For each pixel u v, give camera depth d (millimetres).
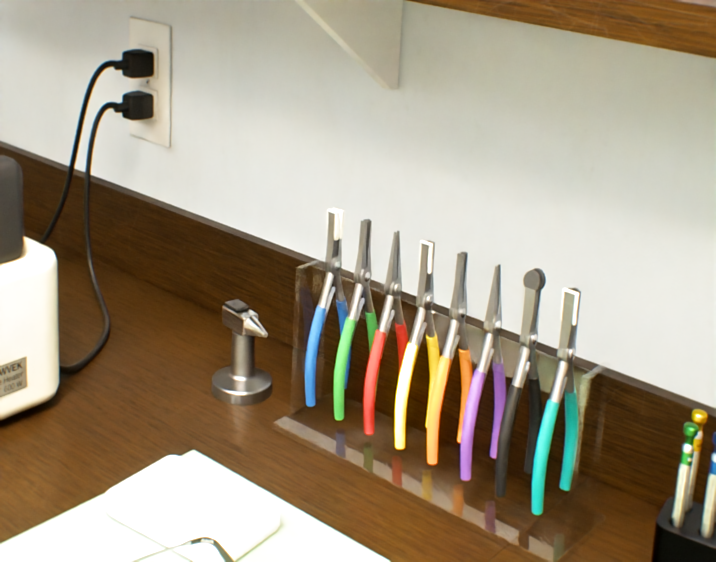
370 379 963
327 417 1059
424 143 1071
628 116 937
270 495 919
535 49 981
